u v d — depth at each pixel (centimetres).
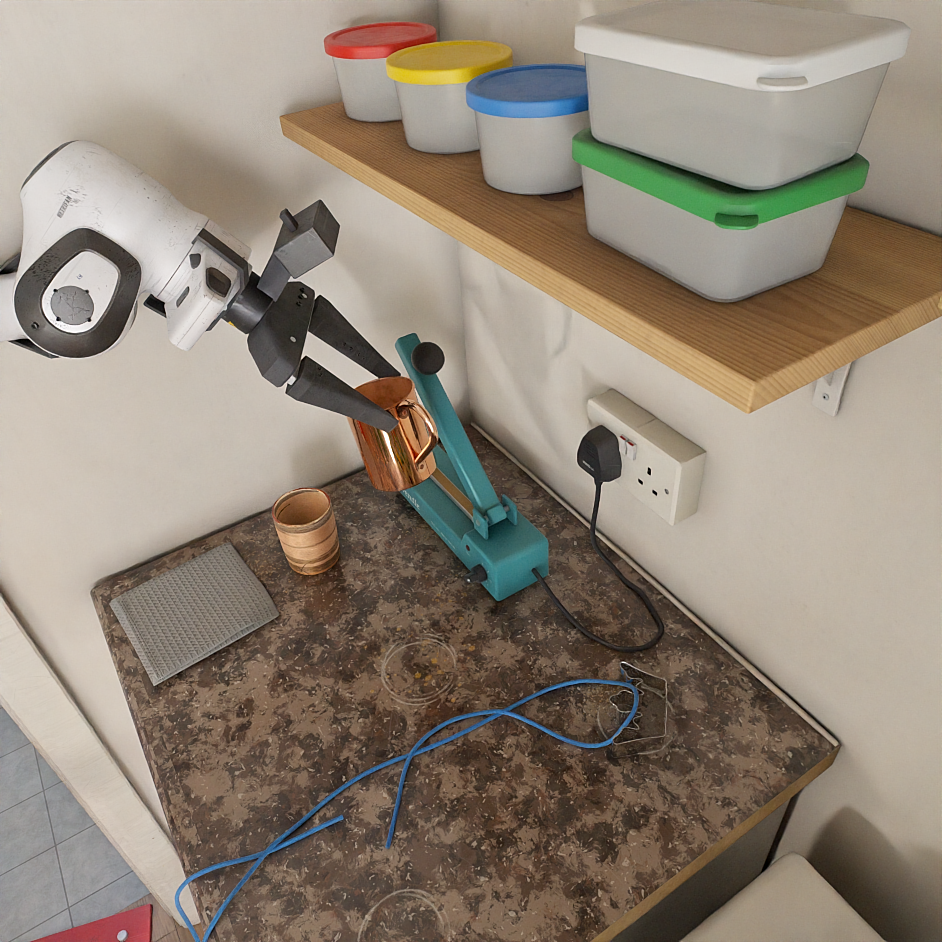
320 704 85.6
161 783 79.7
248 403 101.1
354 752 80.9
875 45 37.6
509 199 59.2
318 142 74.5
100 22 71.8
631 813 74.1
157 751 82.5
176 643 92.3
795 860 75.6
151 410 94.4
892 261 47.4
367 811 76.0
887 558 64.1
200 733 83.8
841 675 74.4
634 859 70.8
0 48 68.9
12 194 75.1
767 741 78.8
